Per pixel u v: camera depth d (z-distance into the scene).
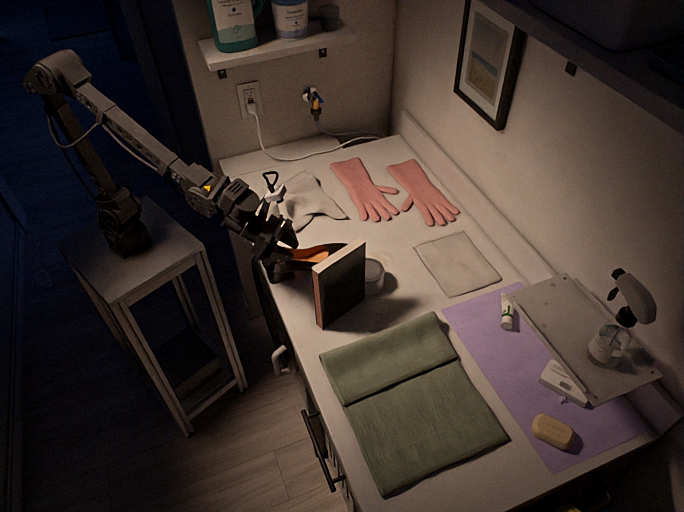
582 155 1.043
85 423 2.048
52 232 2.800
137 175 3.125
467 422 1.066
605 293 1.099
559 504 1.160
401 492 0.985
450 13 1.327
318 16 1.511
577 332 1.023
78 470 1.923
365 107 1.799
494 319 1.253
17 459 1.911
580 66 0.675
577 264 1.155
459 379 1.137
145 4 2.258
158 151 1.095
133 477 1.901
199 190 1.087
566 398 1.106
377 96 1.787
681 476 1.049
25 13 4.830
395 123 1.843
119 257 1.467
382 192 1.585
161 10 2.298
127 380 2.175
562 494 1.077
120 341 1.858
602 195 1.025
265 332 2.326
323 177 1.641
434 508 0.964
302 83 1.641
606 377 0.955
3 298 2.266
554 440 1.022
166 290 2.506
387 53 1.684
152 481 1.890
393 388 1.128
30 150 3.326
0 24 4.672
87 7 4.870
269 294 1.652
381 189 1.581
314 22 1.490
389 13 1.590
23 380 2.176
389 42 1.659
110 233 1.373
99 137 3.410
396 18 1.606
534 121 1.148
